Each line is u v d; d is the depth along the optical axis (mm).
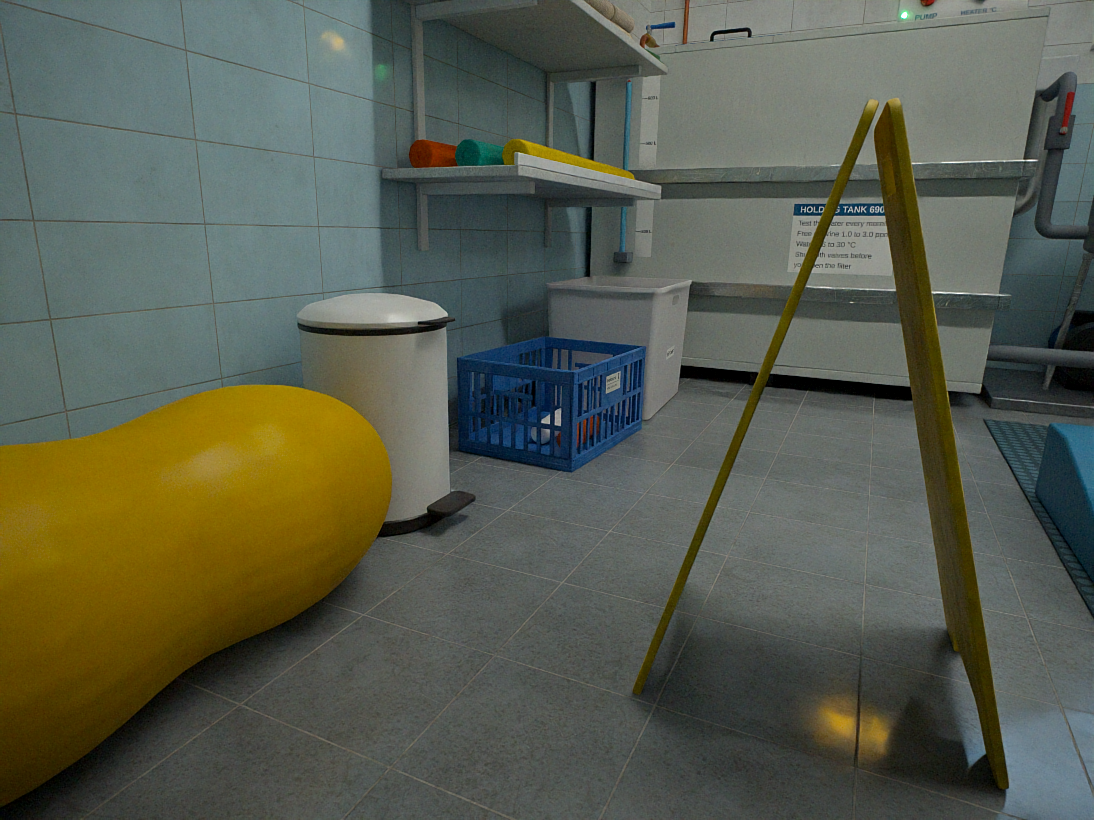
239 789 621
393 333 1061
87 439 684
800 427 1831
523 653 829
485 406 1667
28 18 831
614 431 1739
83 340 936
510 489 1357
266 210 1185
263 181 1172
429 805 607
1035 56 1804
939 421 600
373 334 1051
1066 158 2326
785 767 657
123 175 957
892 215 696
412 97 1502
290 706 730
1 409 857
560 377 1419
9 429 868
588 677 786
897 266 733
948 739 697
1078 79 2266
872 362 2140
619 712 729
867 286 2098
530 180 1420
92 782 627
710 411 1983
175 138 1019
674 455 1582
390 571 1023
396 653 825
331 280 1348
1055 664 823
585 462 1509
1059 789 635
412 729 699
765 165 2146
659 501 1308
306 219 1270
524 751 672
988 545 1140
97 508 594
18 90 831
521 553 1087
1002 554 1109
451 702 740
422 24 1484
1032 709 743
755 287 2212
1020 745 690
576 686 770
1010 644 862
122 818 589
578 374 1416
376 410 1084
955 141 1920
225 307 1135
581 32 1631
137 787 622
